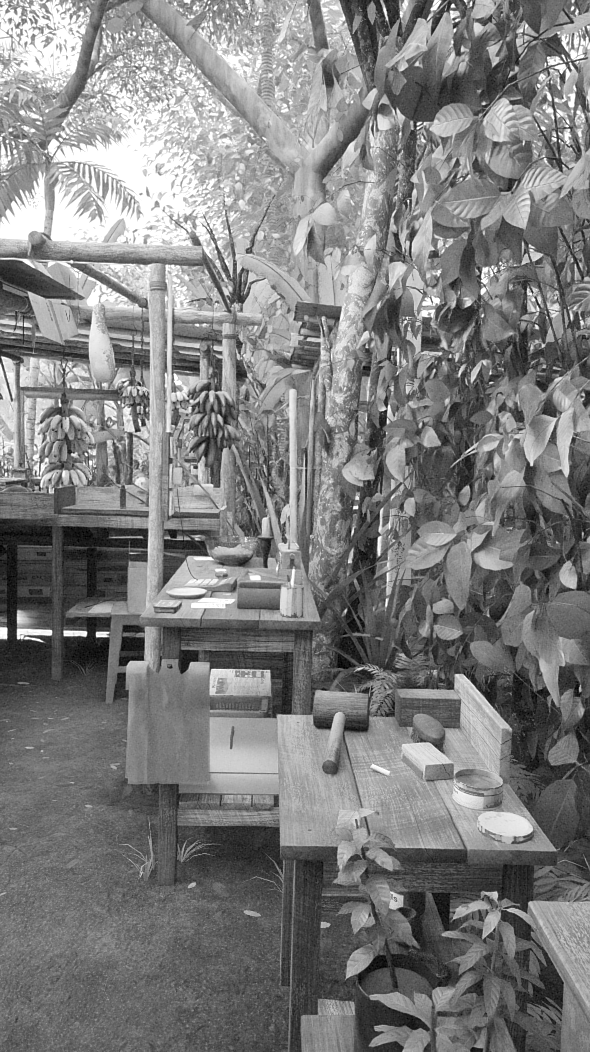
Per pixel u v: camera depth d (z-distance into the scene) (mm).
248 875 2302
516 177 1908
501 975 1298
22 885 2222
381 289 2869
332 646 4336
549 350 2496
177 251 2618
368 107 3520
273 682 3689
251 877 2292
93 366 3697
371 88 4082
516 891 1282
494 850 1243
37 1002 1766
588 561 1892
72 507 4176
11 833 2514
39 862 2345
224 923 2068
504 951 881
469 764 1585
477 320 3956
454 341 2676
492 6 1759
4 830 2533
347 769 1538
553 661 1621
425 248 1932
